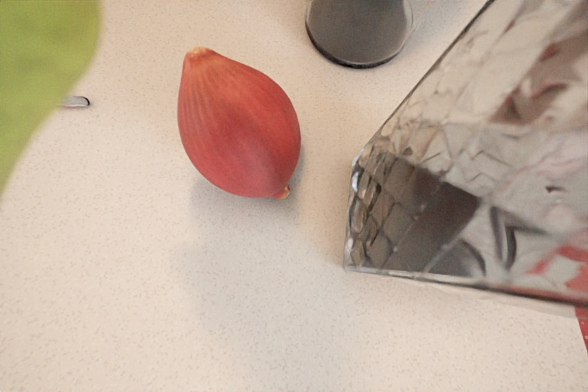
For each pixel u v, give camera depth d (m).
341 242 0.161
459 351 0.150
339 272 0.156
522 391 0.148
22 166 0.159
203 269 0.149
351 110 0.192
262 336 0.142
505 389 0.147
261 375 0.137
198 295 0.145
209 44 0.197
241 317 0.144
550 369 0.152
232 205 0.162
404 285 0.157
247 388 0.135
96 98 0.176
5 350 0.134
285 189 0.157
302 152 0.178
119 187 0.160
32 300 0.140
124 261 0.147
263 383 0.136
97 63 0.183
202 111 0.101
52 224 0.151
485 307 0.158
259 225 0.160
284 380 0.137
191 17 0.202
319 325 0.146
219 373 0.136
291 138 0.117
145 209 0.157
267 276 0.151
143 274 0.146
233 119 0.100
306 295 0.150
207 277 0.148
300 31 0.209
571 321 0.160
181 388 0.133
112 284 0.144
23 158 0.160
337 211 0.167
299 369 0.139
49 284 0.142
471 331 0.153
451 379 0.145
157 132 0.173
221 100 0.100
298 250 0.157
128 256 0.148
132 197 0.158
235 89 0.101
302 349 0.142
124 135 0.170
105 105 0.175
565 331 0.158
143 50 0.190
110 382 0.132
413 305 0.154
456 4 0.227
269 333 0.143
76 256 0.147
